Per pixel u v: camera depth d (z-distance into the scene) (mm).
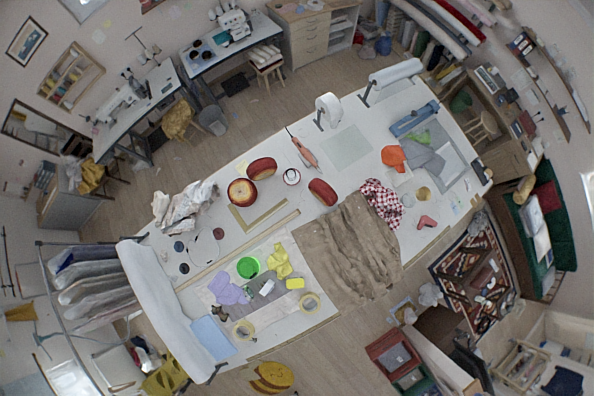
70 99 954
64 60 636
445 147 1160
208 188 1000
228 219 1108
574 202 1114
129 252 843
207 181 1104
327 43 2036
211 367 825
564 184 1221
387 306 1865
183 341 803
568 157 1062
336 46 2277
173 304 936
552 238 1467
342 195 1133
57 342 690
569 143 991
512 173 1598
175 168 2084
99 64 968
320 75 2276
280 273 1026
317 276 1057
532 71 986
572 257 1132
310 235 1090
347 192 1136
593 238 830
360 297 998
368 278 1013
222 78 2263
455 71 1864
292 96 2222
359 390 1684
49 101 711
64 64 664
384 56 2355
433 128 1209
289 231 1100
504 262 1907
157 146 2043
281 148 1174
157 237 1084
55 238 1379
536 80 1002
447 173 1131
